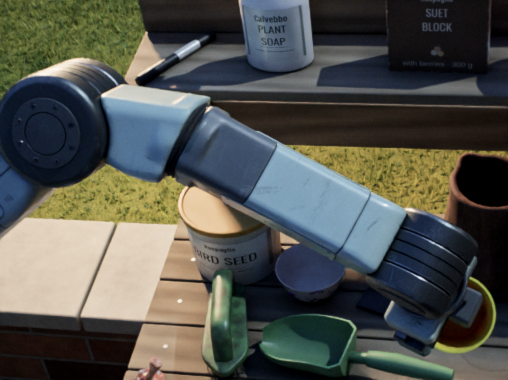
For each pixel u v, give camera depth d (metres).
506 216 1.367
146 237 2.181
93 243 2.186
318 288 1.522
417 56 1.325
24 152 0.910
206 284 1.566
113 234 2.222
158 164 0.897
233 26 1.446
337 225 0.877
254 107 1.571
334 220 0.877
